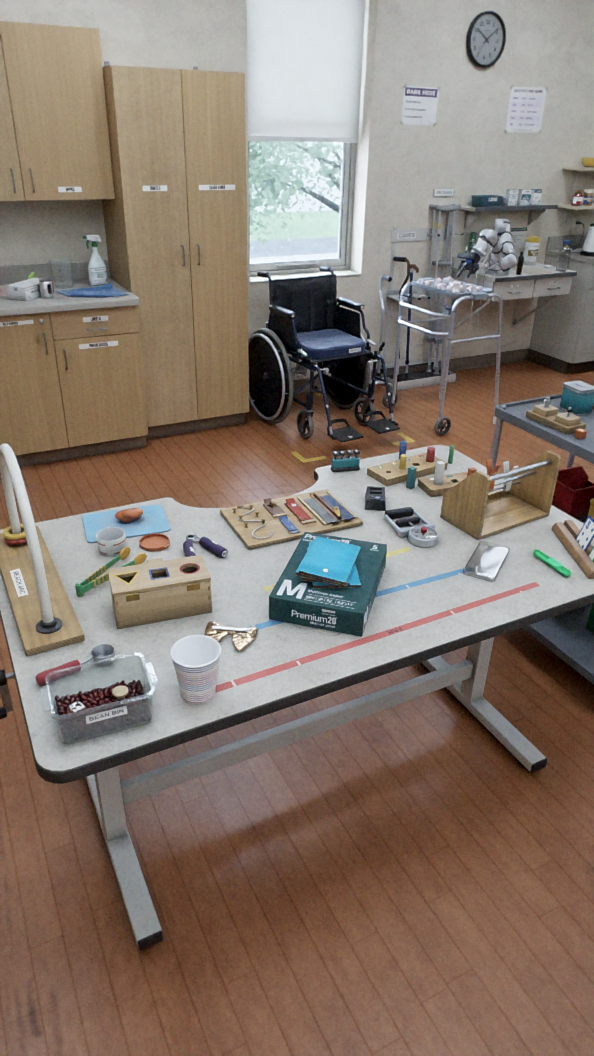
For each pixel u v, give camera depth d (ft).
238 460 13.674
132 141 11.819
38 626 4.927
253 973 5.369
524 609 5.345
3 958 5.429
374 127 15.203
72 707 4.234
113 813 6.008
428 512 6.683
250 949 5.525
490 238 14.679
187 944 5.550
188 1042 4.955
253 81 14.060
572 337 18.590
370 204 15.940
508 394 17.471
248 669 4.691
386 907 5.846
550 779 7.043
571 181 18.160
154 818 6.555
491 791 6.900
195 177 12.516
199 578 5.073
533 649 8.819
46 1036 4.970
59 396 12.732
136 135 11.807
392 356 18.037
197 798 6.760
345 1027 5.057
